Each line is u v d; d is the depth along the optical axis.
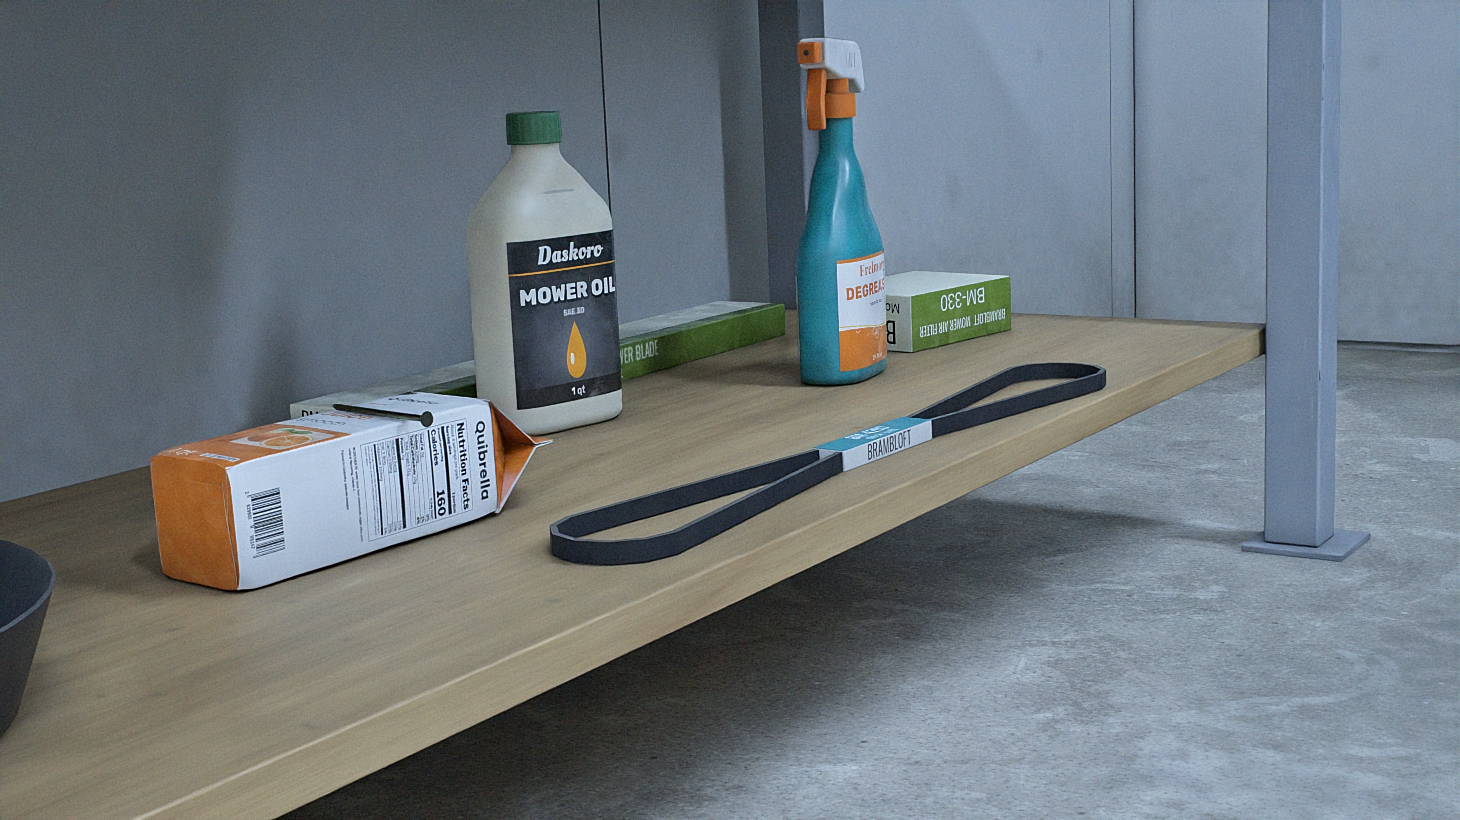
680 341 1.636
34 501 1.216
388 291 1.578
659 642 1.528
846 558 1.754
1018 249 2.577
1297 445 1.688
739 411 1.414
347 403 1.348
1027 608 1.575
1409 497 1.886
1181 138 2.848
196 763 0.739
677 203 1.912
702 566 0.991
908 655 1.467
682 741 1.305
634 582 0.966
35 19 1.282
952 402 1.363
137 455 1.376
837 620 1.565
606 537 1.060
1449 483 1.936
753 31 2.006
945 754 1.260
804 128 1.914
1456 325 2.675
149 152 1.367
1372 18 2.665
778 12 1.905
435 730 0.818
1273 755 1.232
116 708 0.808
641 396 1.495
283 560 0.992
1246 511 1.860
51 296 1.307
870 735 1.300
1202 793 1.176
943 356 1.621
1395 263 2.706
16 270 1.282
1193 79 2.822
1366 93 2.687
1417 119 2.655
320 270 1.513
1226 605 1.558
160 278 1.383
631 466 1.241
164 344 1.390
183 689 0.829
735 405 1.439
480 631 0.895
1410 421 2.245
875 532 1.131
